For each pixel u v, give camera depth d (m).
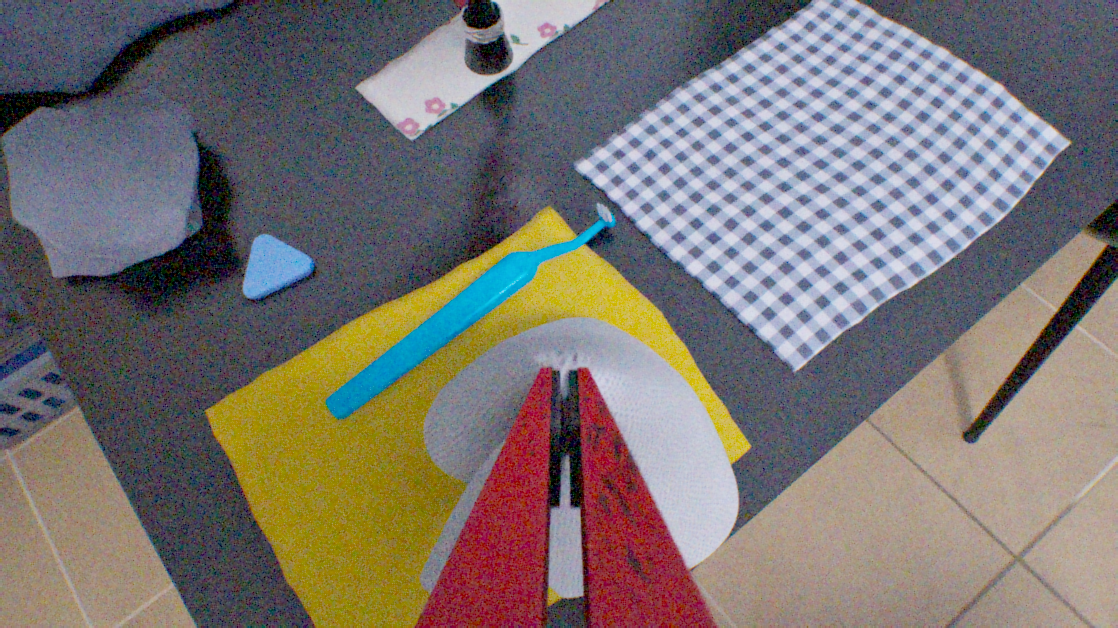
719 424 0.338
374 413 0.352
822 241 0.372
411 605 0.314
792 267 0.367
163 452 0.355
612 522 0.109
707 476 0.270
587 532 0.107
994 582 0.950
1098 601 0.930
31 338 1.216
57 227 0.358
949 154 0.389
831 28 0.432
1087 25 0.420
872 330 0.352
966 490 1.000
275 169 0.423
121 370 0.375
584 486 0.120
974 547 0.969
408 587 0.318
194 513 0.341
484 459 0.249
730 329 0.358
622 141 0.409
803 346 0.349
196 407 0.363
